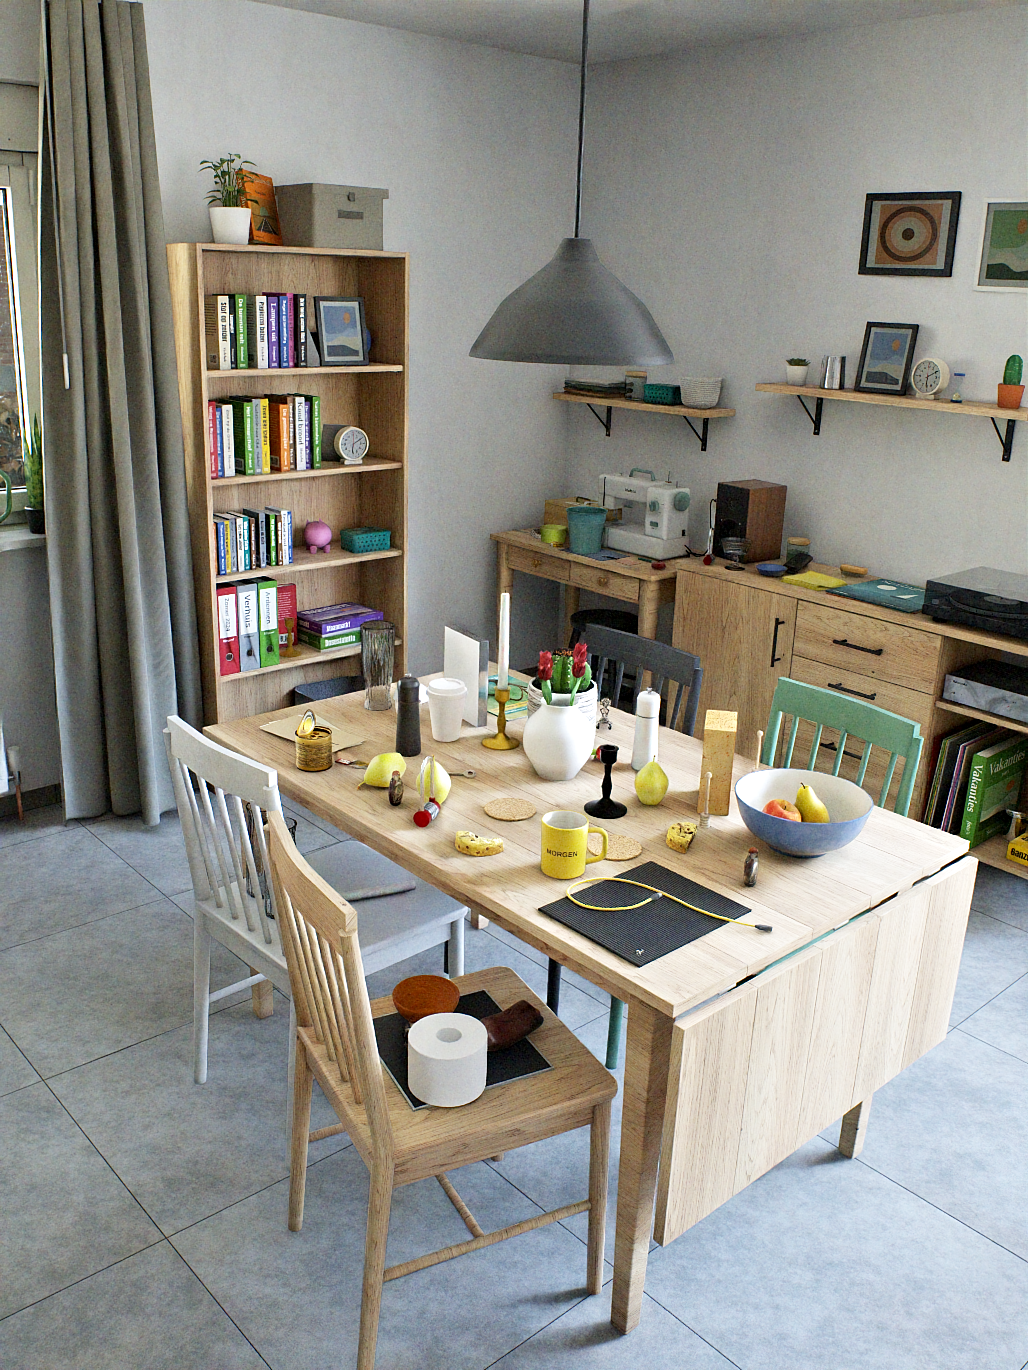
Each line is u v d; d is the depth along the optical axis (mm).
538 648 5406
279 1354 1963
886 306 3930
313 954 1855
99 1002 2924
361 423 4396
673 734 2716
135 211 3384
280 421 3920
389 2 3728
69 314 3360
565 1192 2355
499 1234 1971
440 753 2564
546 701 2402
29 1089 2595
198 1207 2281
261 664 4082
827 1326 2050
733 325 4409
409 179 4316
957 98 3604
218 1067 2699
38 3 3331
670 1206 1784
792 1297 2111
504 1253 2197
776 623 3899
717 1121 1810
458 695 2585
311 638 4294
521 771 2483
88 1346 1959
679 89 4378
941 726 3652
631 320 2049
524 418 4991
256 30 3784
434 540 4840
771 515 4221
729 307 4407
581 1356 1980
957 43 3568
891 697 3673
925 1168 2441
